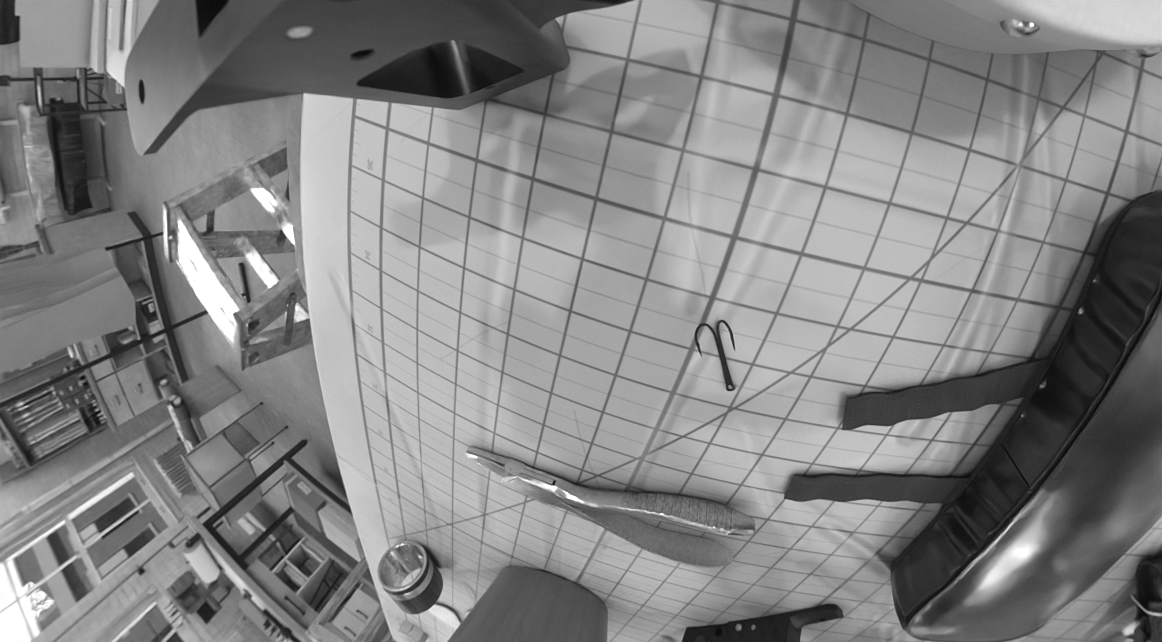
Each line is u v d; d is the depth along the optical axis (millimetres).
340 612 1999
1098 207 85
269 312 620
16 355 781
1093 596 80
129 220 2401
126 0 728
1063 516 63
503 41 70
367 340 181
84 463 2154
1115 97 80
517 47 78
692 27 121
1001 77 94
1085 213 87
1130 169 79
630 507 136
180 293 2354
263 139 1581
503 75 111
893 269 110
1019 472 79
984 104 97
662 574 151
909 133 106
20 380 1886
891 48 105
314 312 193
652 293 134
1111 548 55
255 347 609
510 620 136
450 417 171
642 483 145
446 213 153
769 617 135
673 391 136
